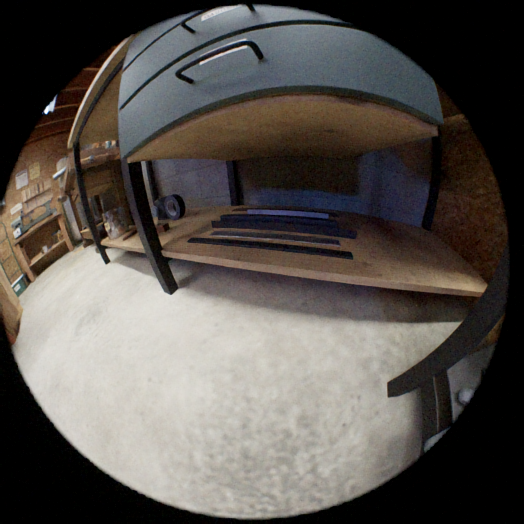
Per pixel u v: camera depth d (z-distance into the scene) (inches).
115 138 19.09
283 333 11.99
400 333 8.98
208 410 6.58
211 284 18.45
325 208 27.12
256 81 3.34
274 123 7.00
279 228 16.29
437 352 2.77
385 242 12.86
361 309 12.73
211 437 4.84
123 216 24.57
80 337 9.21
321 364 9.02
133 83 3.25
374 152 17.08
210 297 16.46
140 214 11.43
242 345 11.29
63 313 11.51
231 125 7.00
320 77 2.49
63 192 24.42
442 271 7.08
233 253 12.65
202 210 31.24
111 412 4.12
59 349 6.18
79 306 13.74
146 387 7.23
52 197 31.08
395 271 8.53
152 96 4.21
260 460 3.48
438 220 14.60
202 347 11.12
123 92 3.68
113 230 23.02
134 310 14.48
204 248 13.98
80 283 19.55
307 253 11.68
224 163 28.61
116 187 35.95
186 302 15.85
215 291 17.29
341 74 2.03
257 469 2.88
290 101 4.04
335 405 6.02
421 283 6.79
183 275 20.49
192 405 6.76
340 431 4.26
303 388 7.68
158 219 29.65
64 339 7.81
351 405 5.63
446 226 12.33
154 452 2.78
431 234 15.39
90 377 5.85
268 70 2.84
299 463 2.96
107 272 22.85
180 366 9.41
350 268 9.57
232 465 3.13
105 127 12.38
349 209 25.24
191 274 20.59
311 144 12.18
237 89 3.75
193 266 22.41
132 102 4.42
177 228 21.21
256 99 4.35
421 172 13.70
